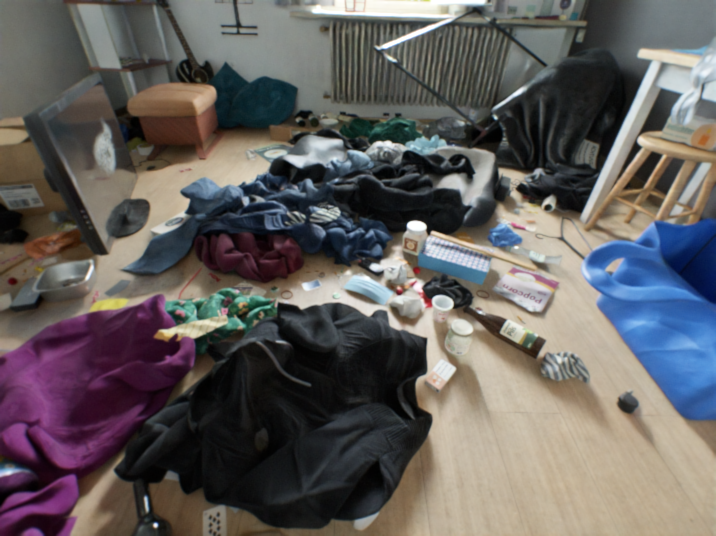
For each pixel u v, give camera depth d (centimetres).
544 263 145.9
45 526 66.0
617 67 206.8
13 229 144.2
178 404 84.0
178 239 143.1
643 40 208.6
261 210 151.4
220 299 113.3
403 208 162.2
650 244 103.8
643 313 106.6
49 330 103.3
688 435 87.6
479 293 129.3
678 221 172.8
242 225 138.9
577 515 73.0
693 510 74.3
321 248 144.9
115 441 79.0
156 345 98.4
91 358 99.3
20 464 67.9
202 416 75.5
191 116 218.2
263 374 80.6
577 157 213.9
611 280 89.9
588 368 103.3
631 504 74.9
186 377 97.2
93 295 122.4
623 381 100.0
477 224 161.0
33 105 228.5
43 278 121.0
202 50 299.1
